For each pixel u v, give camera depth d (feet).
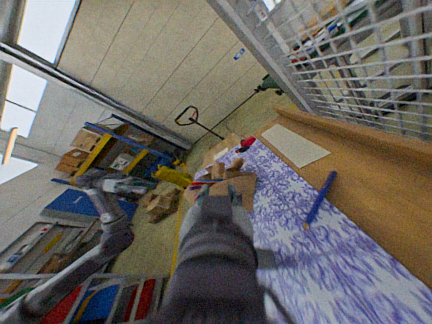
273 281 0.666
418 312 0.400
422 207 0.516
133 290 5.126
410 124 3.216
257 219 0.928
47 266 7.971
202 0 8.132
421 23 2.092
